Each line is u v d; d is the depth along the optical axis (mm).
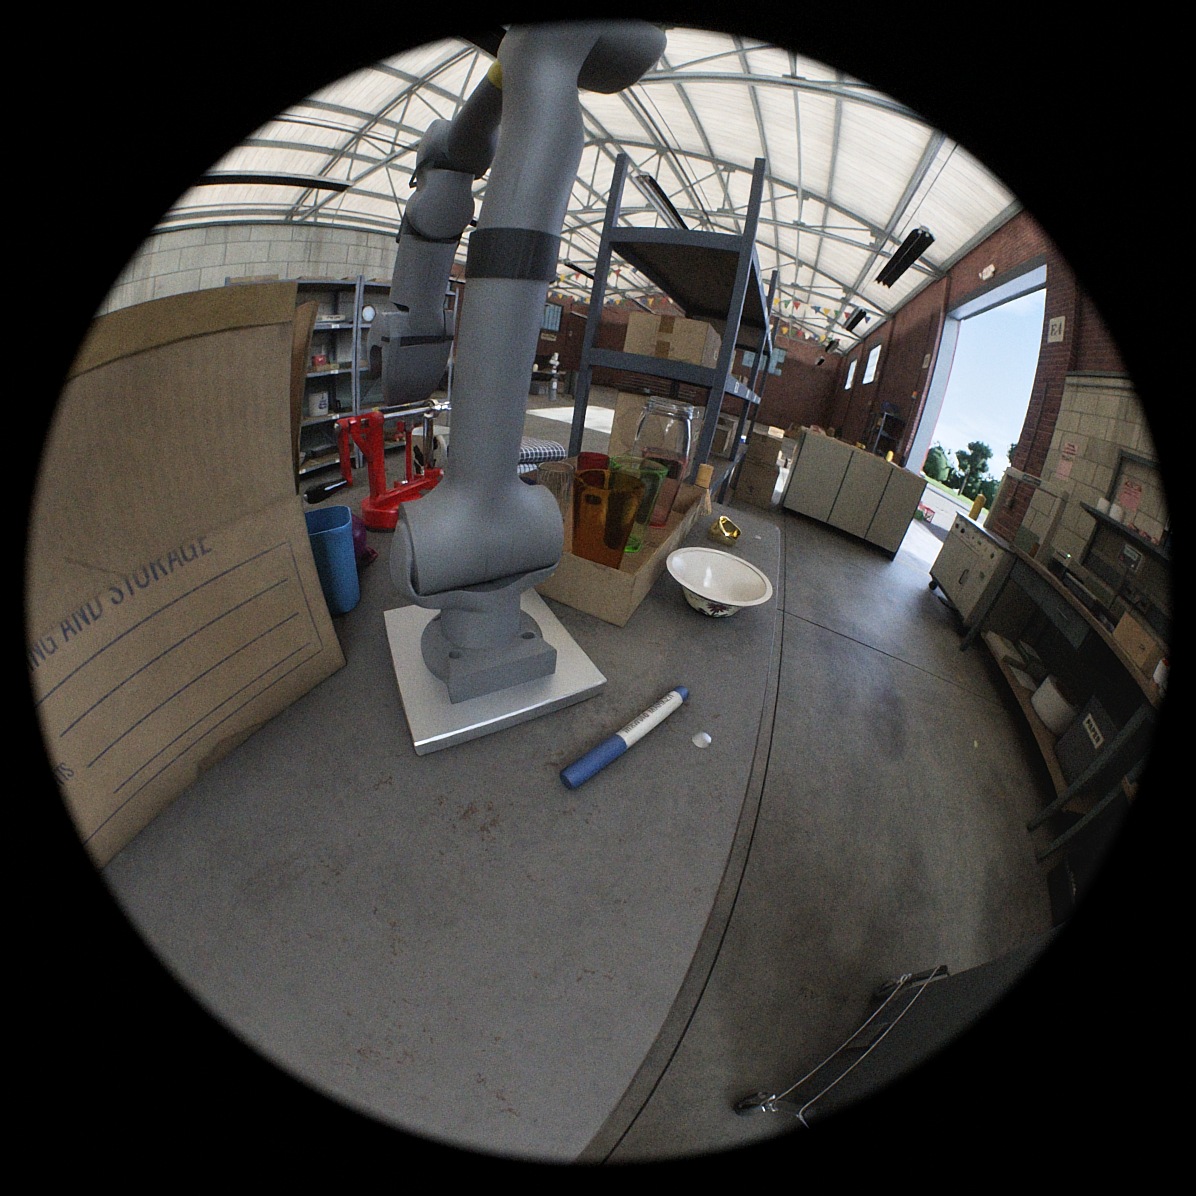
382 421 425
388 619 317
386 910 138
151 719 112
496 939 141
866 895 667
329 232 1681
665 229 791
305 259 1677
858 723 1260
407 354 333
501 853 186
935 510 8412
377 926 128
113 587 84
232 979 56
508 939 142
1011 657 1429
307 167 2626
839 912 639
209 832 124
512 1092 63
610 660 347
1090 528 1038
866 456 2799
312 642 240
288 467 175
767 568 574
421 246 238
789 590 2126
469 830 195
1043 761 988
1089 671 906
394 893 148
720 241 752
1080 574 1002
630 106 2825
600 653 353
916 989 296
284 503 185
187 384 88
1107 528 855
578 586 387
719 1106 222
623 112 3158
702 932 155
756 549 632
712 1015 443
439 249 250
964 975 213
